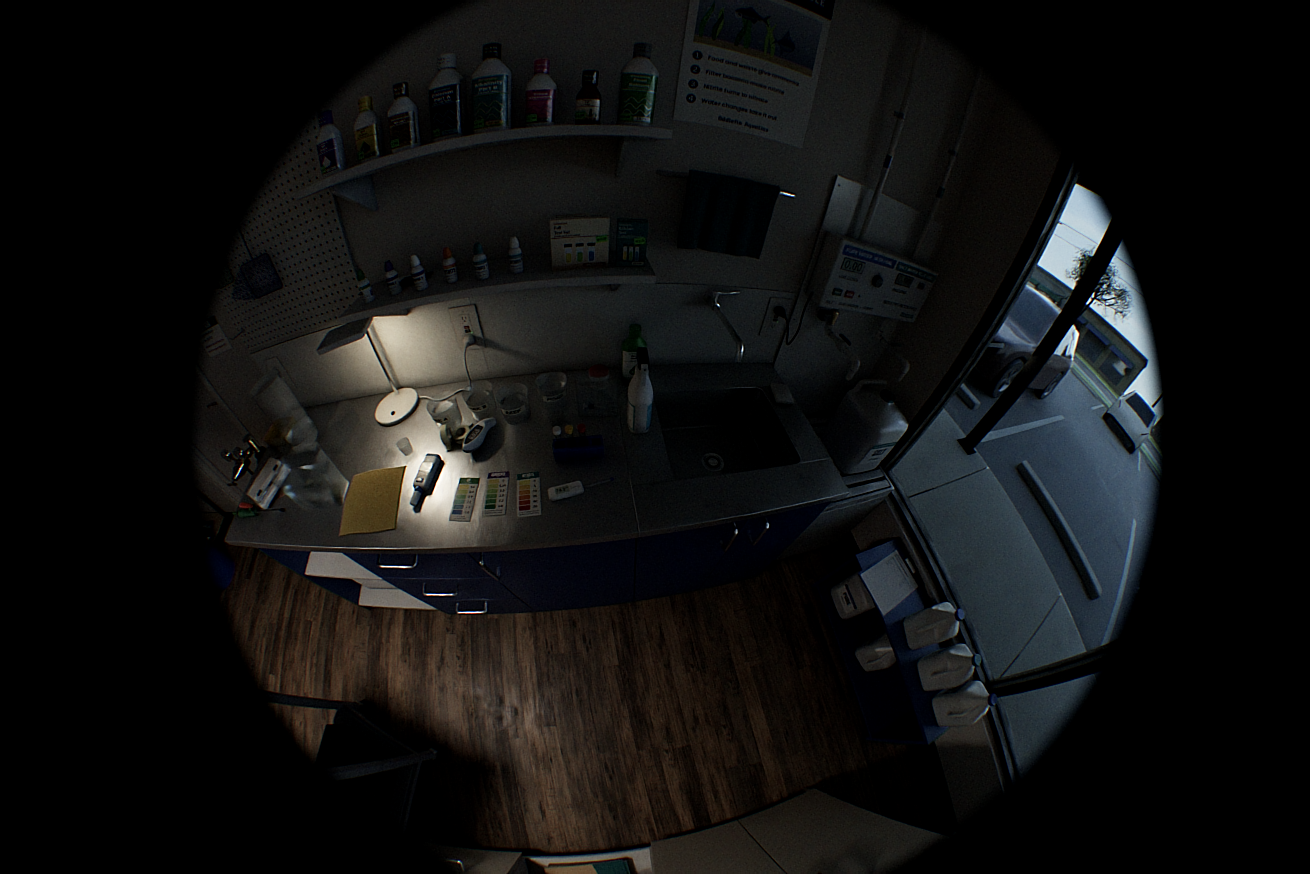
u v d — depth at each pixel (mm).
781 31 366
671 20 342
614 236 752
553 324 899
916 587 1107
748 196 662
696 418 1153
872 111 526
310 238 423
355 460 684
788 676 1210
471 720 894
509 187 579
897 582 1123
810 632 1359
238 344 472
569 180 610
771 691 1161
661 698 1116
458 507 666
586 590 1062
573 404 938
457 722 869
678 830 707
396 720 776
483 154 496
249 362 536
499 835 566
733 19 344
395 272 532
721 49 407
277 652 690
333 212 415
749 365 1180
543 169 571
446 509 658
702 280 908
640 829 699
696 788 848
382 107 306
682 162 631
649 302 922
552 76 403
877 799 744
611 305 901
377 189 445
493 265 671
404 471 697
